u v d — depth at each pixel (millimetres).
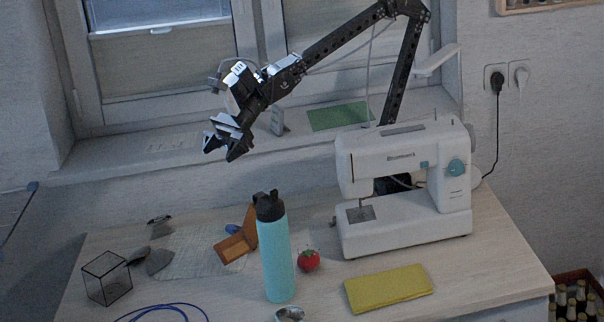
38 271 1794
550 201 2174
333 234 1700
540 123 2062
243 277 1557
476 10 1878
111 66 1825
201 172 1823
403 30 2010
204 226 1764
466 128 1618
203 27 1855
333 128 1860
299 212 1805
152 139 1857
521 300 1468
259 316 1429
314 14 1941
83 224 1784
